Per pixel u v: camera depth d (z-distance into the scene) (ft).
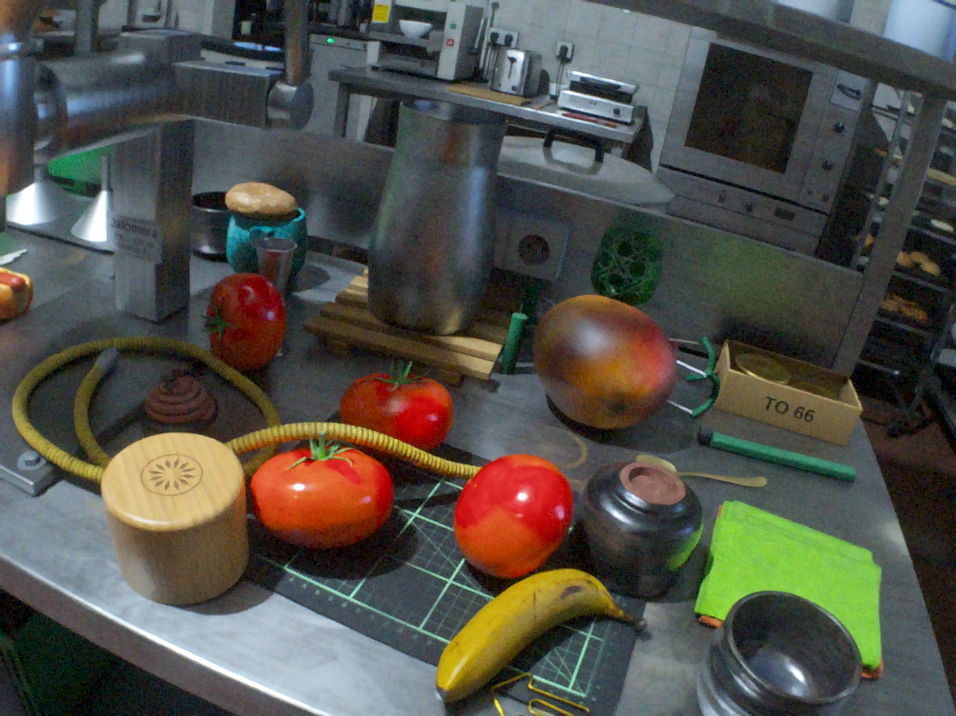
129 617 1.303
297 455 1.520
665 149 8.269
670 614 1.606
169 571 1.307
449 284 2.376
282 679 1.267
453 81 9.764
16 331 2.070
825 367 2.821
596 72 9.992
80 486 1.596
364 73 9.052
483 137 2.195
